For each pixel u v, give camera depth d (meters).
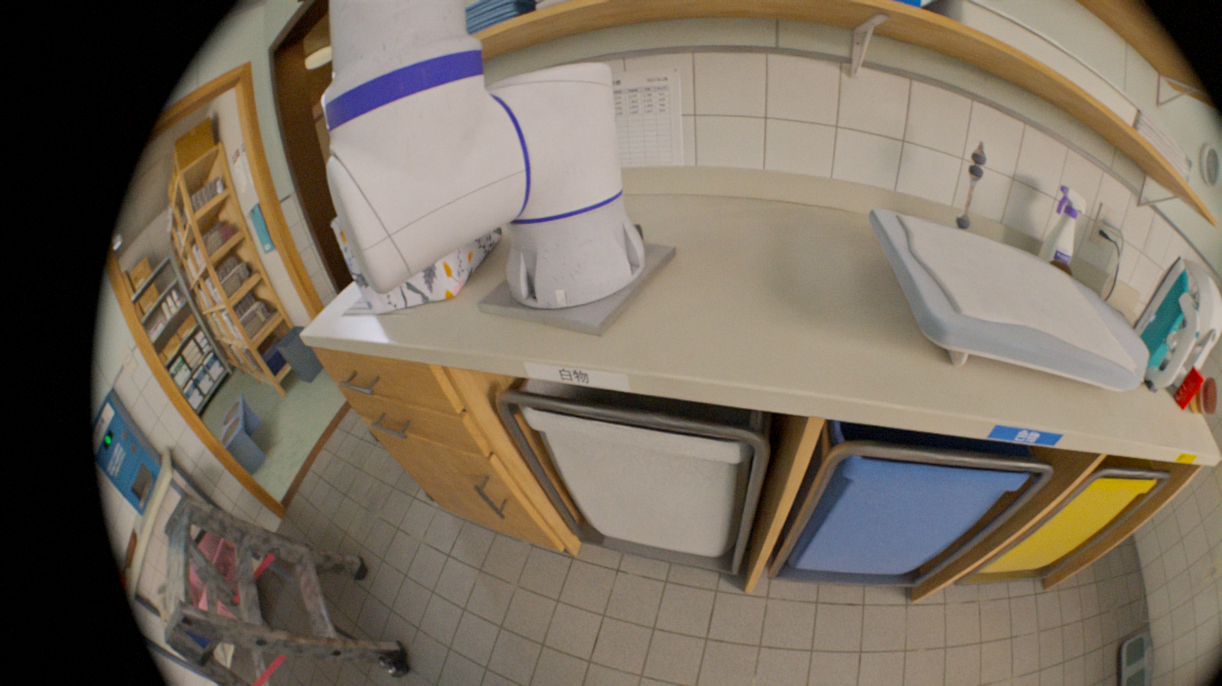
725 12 0.438
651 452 0.635
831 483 0.618
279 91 0.456
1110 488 0.430
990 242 0.488
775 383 0.367
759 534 0.869
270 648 0.322
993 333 0.302
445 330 0.459
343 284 1.284
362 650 0.603
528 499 0.810
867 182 0.682
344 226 0.229
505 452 0.691
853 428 1.121
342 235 0.391
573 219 0.386
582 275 0.422
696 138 0.700
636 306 0.467
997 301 0.345
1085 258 0.567
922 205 0.662
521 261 0.419
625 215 0.455
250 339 1.296
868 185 0.678
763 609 0.956
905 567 0.813
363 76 0.124
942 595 0.904
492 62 0.579
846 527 0.691
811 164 0.689
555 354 0.408
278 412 1.532
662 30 0.520
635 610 0.965
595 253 0.421
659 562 1.072
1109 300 0.572
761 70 0.559
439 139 0.207
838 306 0.461
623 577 1.037
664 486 0.707
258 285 1.414
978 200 0.614
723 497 0.693
